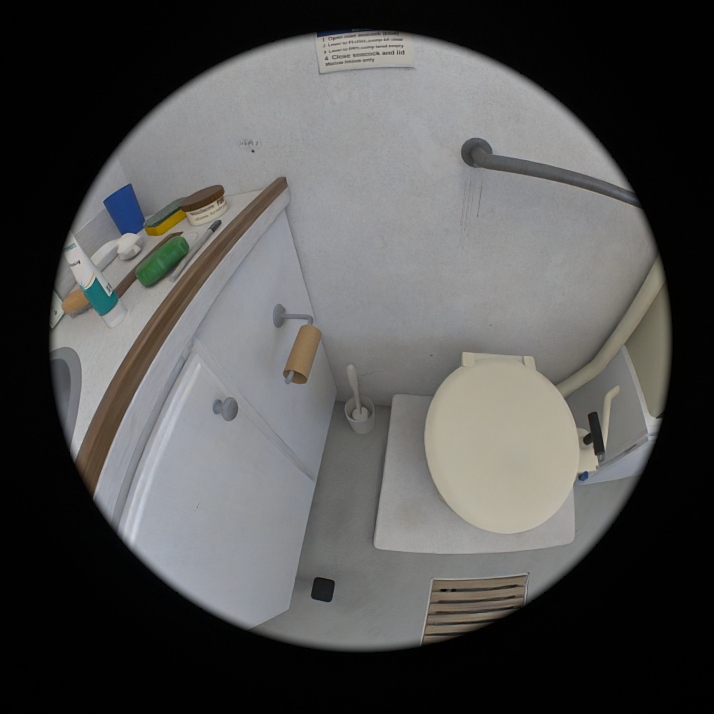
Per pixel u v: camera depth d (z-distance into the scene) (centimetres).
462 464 49.1
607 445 59.3
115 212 41.6
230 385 39.8
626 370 55.9
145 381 22.1
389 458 86.6
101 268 38.7
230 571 32.4
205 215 41.3
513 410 54.5
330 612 63.4
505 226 48.0
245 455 40.5
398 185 46.2
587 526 67.7
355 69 30.7
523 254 51.6
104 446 16.6
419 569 71.5
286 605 51.9
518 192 42.1
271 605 44.0
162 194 51.3
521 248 50.7
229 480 35.7
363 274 63.6
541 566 63.4
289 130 40.1
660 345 43.5
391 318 73.2
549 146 33.7
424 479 81.0
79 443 17.3
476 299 63.5
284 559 53.6
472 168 40.9
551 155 34.8
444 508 74.3
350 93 34.2
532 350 73.3
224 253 33.3
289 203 52.0
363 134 39.7
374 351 85.3
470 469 48.2
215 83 32.1
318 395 83.9
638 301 46.4
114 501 16.4
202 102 34.9
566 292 55.9
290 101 35.8
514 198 43.2
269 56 28.8
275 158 44.6
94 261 41.6
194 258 34.8
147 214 55.8
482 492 45.0
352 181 46.9
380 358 87.6
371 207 50.5
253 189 50.0
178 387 27.5
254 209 38.7
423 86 31.6
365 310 72.5
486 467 47.9
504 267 55.2
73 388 21.4
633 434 48.6
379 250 57.9
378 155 42.4
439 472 48.9
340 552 77.5
